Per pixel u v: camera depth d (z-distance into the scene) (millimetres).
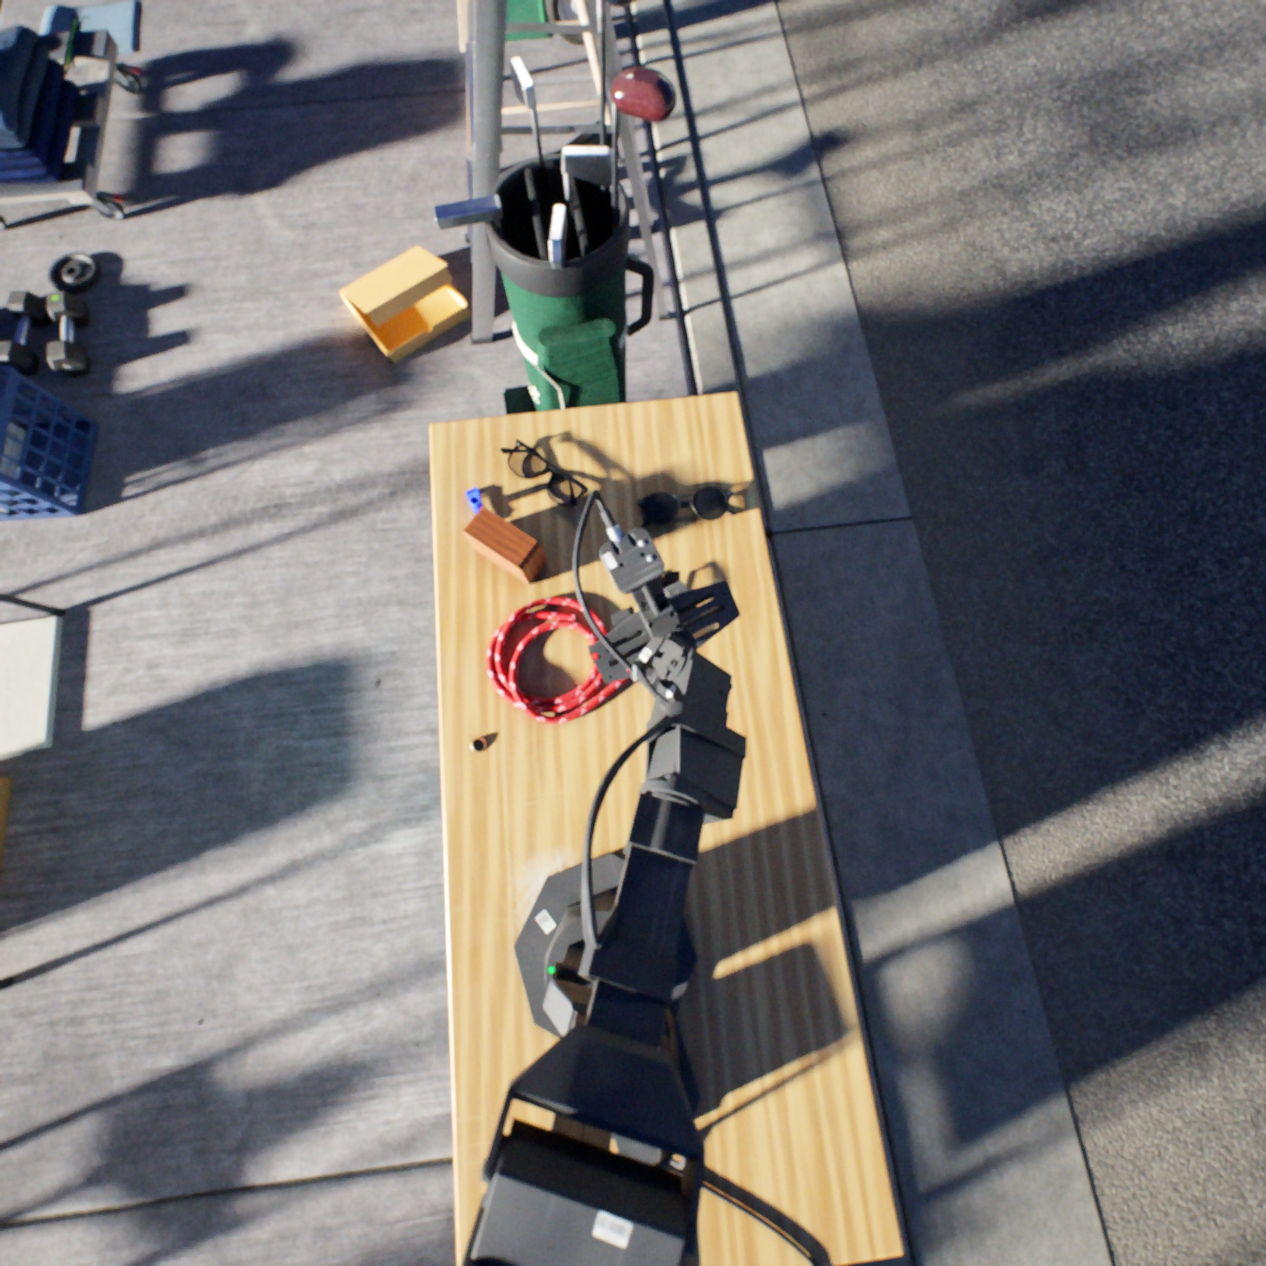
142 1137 1343
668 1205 259
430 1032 1400
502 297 1963
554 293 989
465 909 690
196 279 1978
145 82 2217
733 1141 631
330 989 1423
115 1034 1396
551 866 703
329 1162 1332
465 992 667
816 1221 613
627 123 1351
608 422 863
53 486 1763
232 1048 1390
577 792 725
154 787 1545
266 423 1833
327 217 2050
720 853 707
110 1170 1326
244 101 2195
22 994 1417
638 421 863
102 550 1720
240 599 1682
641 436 857
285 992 1421
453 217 935
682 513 825
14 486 1557
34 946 1445
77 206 2058
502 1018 661
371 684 1619
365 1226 1301
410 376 1880
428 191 2082
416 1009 1412
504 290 1971
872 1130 634
